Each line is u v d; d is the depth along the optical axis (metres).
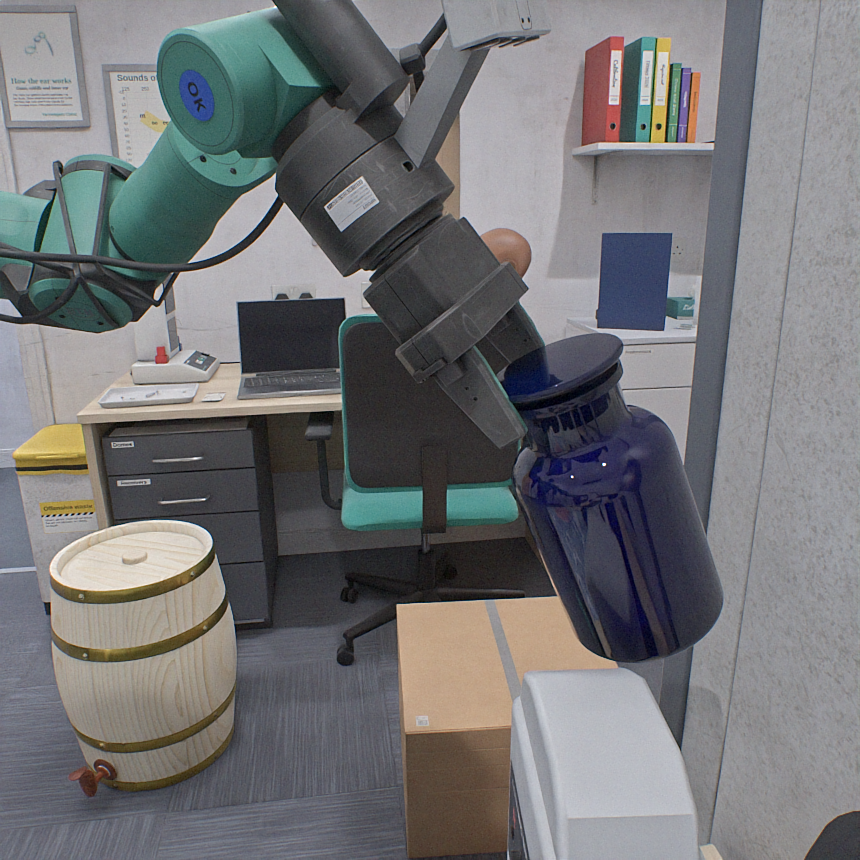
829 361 0.435
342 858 1.412
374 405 1.713
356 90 0.382
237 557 2.057
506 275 0.455
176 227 0.520
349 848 1.435
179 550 1.642
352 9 0.376
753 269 0.507
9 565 2.616
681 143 2.217
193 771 1.619
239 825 1.492
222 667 1.615
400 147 0.401
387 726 1.778
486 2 0.319
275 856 1.418
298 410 1.907
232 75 0.365
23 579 2.514
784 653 0.495
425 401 1.720
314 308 2.189
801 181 0.450
